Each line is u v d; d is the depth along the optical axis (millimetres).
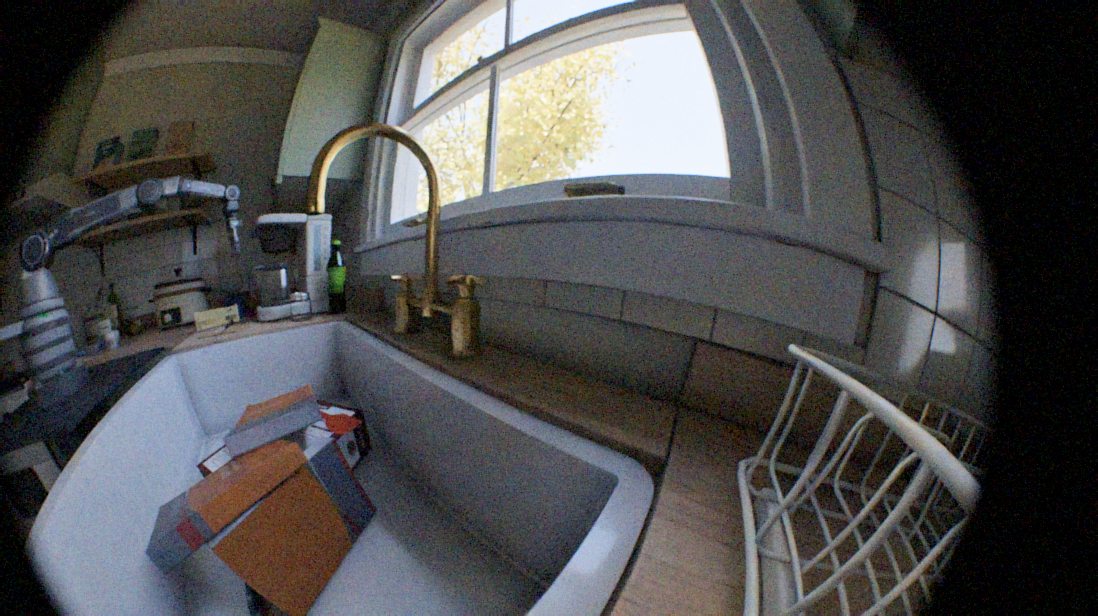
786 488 85
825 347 105
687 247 194
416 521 314
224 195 389
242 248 830
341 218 947
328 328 578
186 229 546
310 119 469
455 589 214
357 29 353
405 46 442
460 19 333
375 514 312
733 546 67
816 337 113
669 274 214
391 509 328
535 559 230
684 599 52
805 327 118
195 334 403
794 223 98
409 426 369
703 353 200
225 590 101
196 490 129
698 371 206
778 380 142
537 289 345
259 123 609
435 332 483
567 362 343
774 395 146
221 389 374
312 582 162
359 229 784
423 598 196
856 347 74
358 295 823
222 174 594
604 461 166
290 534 168
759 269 145
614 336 289
